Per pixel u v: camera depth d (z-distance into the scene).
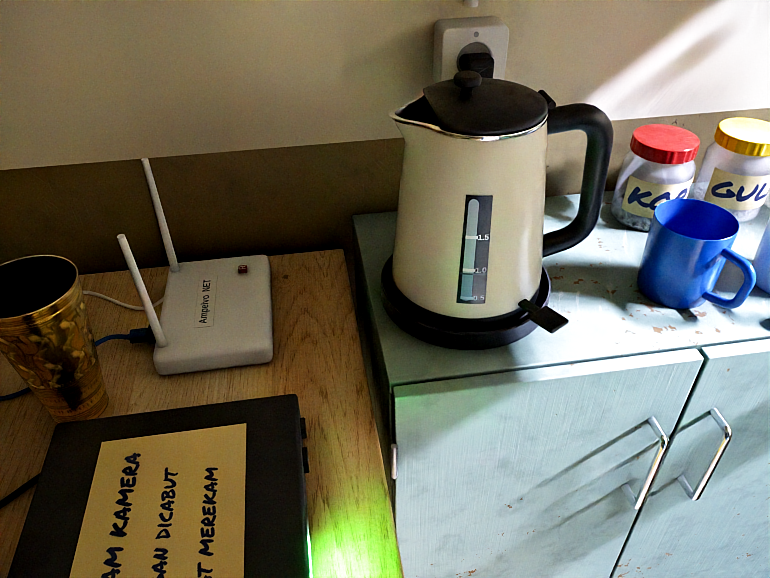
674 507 0.782
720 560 0.901
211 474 0.498
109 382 0.643
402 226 0.600
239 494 0.483
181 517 0.469
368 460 0.564
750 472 0.757
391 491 0.694
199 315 0.677
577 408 0.623
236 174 0.760
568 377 0.591
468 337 0.603
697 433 0.686
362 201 0.811
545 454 0.665
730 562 0.911
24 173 0.718
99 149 0.714
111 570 0.437
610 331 0.635
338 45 0.684
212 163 0.746
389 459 0.663
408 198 0.577
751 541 0.878
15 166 0.711
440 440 0.621
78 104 0.680
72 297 0.510
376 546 0.500
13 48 0.635
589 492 0.727
